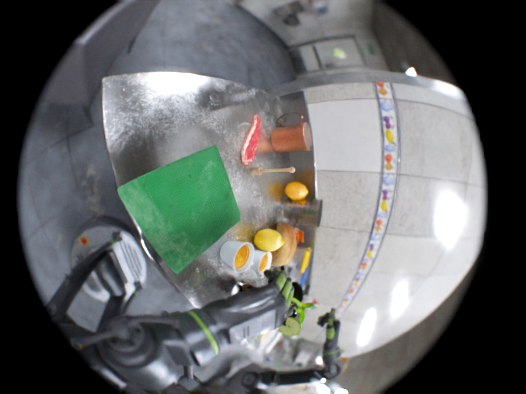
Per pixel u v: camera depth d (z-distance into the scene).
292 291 0.187
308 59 2.501
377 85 0.239
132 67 0.502
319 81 0.350
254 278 0.392
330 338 0.239
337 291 0.670
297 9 1.037
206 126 0.229
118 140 0.118
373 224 0.432
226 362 1.517
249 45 1.467
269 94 0.390
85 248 0.333
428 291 0.232
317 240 0.630
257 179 0.366
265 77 1.883
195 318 0.095
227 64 1.229
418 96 0.150
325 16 1.074
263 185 0.391
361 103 0.306
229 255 0.248
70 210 0.360
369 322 0.573
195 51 0.871
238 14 1.100
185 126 0.196
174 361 0.055
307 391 1.402
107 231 0.451
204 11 0.683
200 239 0.228
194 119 0.207
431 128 0.161
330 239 0.584
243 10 1.132
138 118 0.134
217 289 0.273
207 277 0.251
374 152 0.348
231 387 1.009
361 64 1.783
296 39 2.240
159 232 0.170
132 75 0.104
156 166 0.169
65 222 0.321
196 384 0.056
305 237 0.635
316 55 2.311
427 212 0.253
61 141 0.249
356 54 1.689
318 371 0.165
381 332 0.506
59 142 0.236
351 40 1.496
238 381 1.138
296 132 0.354
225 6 0.847
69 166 0.338
